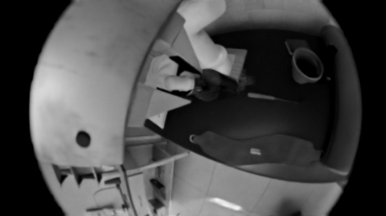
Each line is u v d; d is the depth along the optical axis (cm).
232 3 27.7
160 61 55.7
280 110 25.7
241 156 31.1
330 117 11.9
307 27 15.5
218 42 41.4
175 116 53.2
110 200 60.2
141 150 107.8
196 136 43.5
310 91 18.4
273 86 27.5
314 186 25.8
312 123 17.6
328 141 11.2
